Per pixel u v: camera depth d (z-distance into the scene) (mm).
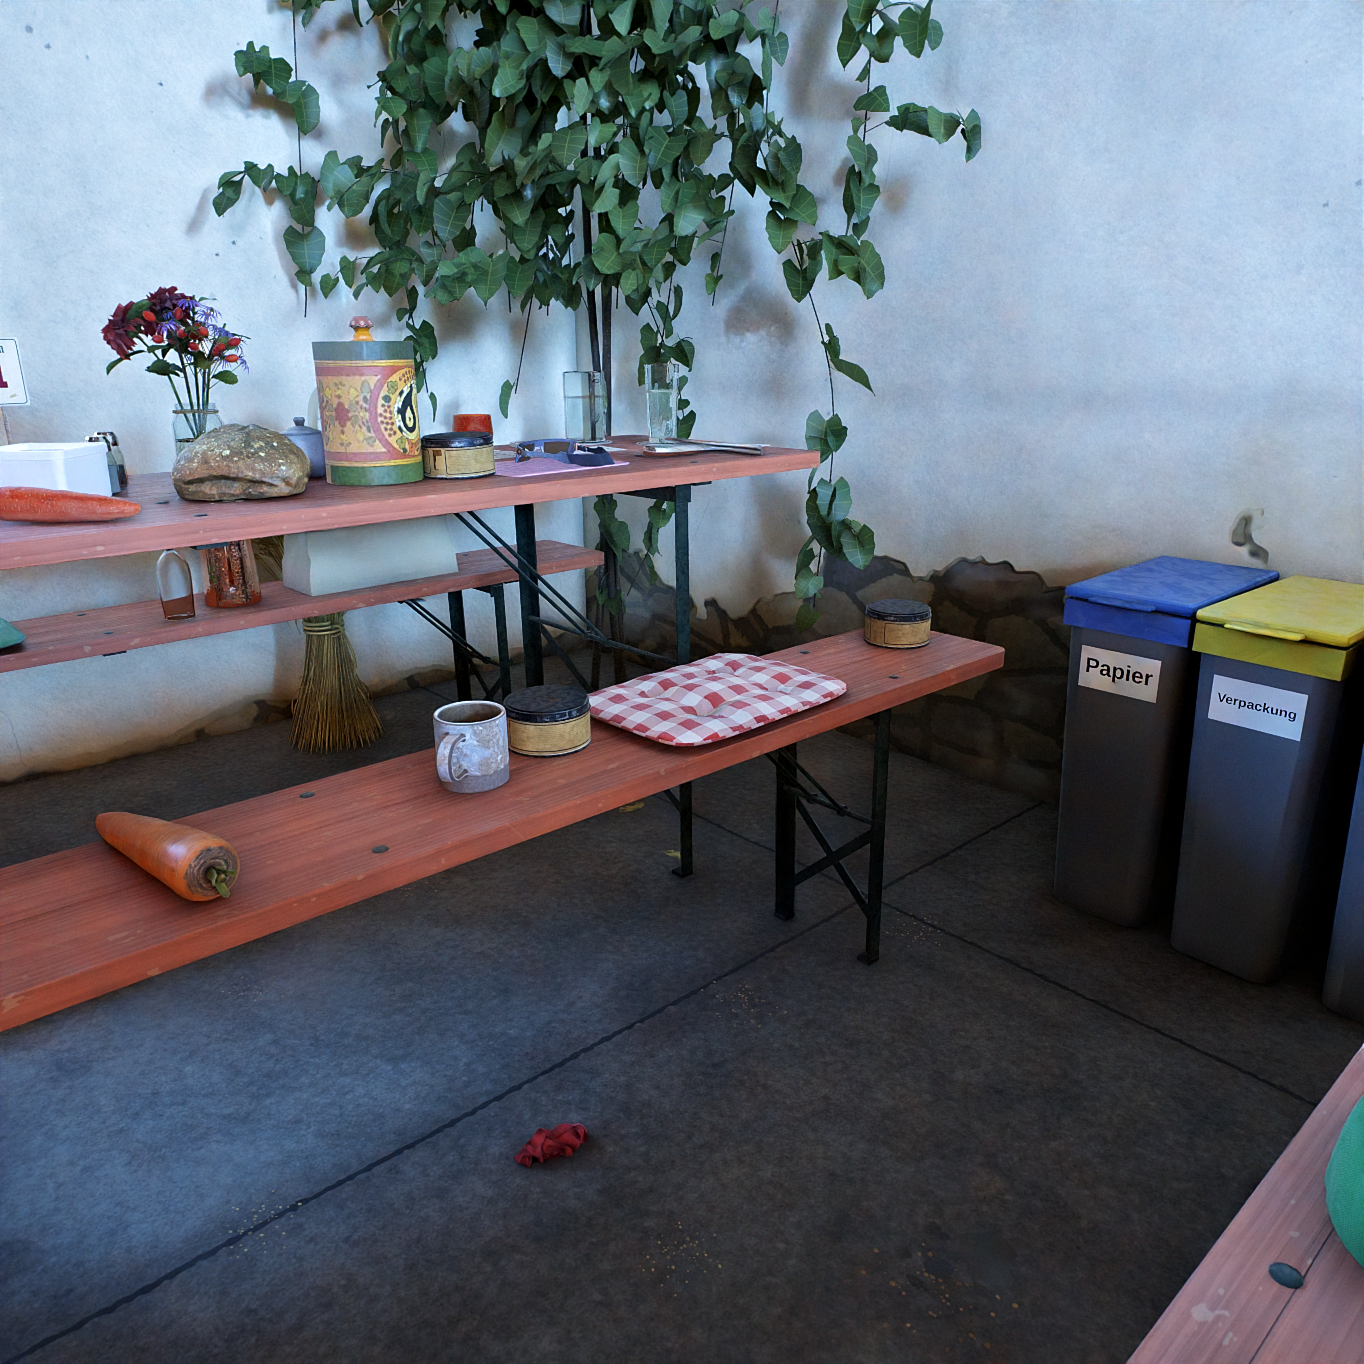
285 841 1068
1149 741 1674
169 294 1490
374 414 1466
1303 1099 1387
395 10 2583
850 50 2005
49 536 1116
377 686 2982
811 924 1812
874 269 1932
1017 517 2190
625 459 1808
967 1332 1065
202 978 1669
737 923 1817
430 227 2340
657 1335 1064
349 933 1794
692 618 3036
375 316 2727
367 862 1023
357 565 2157
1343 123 1625
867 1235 1181
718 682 1446
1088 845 1803
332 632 2563
